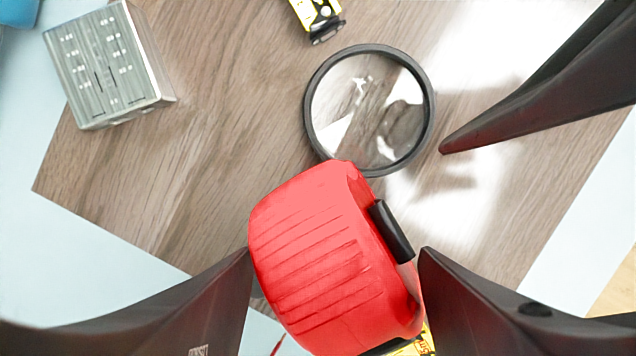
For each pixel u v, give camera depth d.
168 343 0.079
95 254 0.297
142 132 0.282
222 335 0.113
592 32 0.111
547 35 0.256
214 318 0.106
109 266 0.298
